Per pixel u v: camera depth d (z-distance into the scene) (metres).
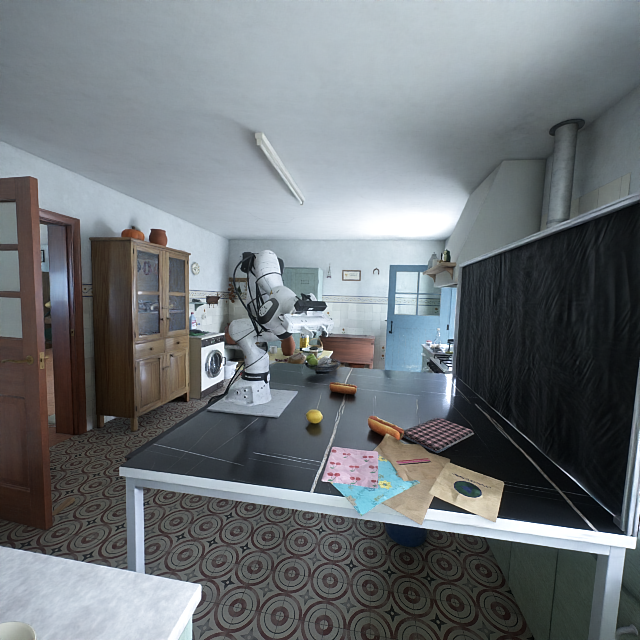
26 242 1.559
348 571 1.493
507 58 1.279
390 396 1.502
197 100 1.622
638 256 0.659
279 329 1.131
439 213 3.530
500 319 1.349
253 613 1.280
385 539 1.700
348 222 4.077
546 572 1.078
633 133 1.421
